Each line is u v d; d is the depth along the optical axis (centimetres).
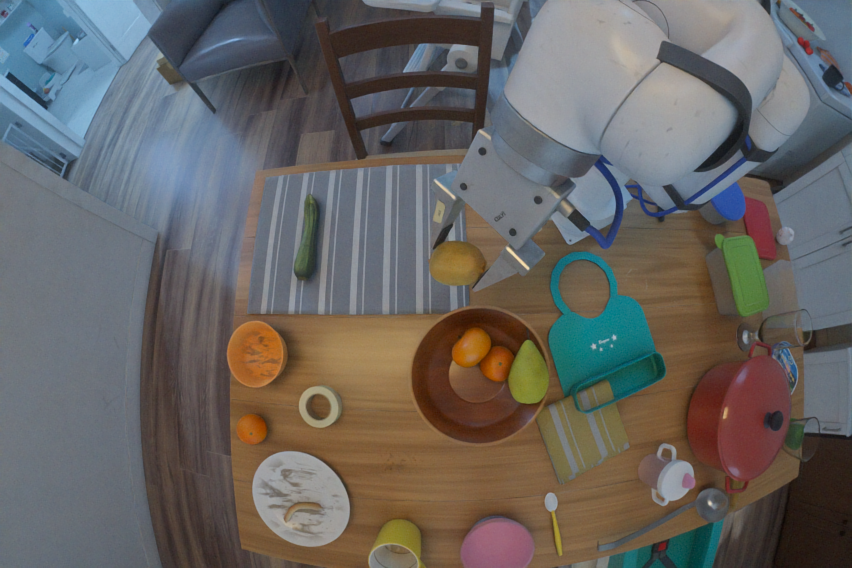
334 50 65.4
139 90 188.6
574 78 13.9
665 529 46.2
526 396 46.8
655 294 58.4
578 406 51.2
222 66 136.0
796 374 49.1
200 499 117.2
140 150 169.7
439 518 50.6
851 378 70.6
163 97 181.3
